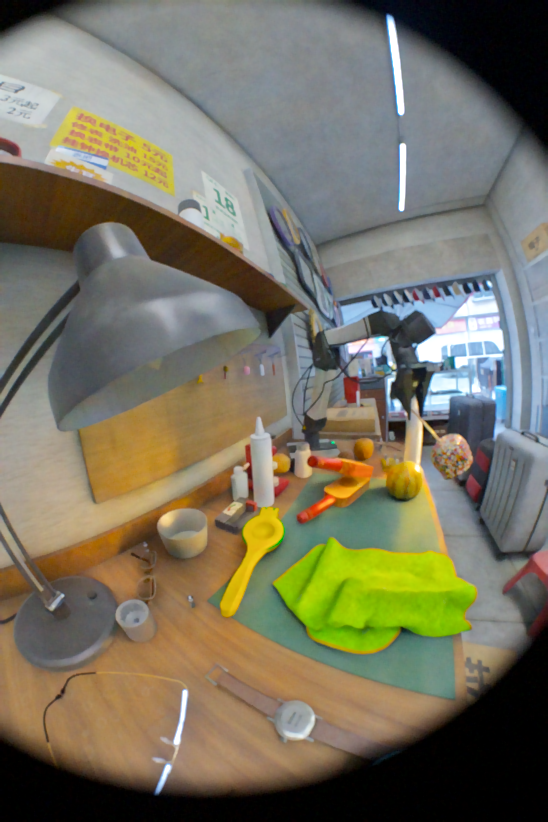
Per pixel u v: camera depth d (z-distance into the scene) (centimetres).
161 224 28.9
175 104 53.1
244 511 43.6
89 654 9.7
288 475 59.3
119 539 31.7
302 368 105.0
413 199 126.7
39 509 24.0
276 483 52.0
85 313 7.0
